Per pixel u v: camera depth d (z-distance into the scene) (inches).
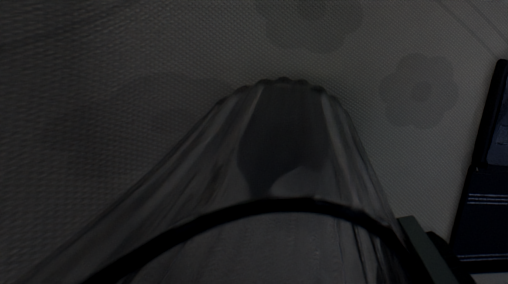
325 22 5.82
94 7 4.72
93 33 4.75
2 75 4.65
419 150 6.84
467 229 7.46
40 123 4.78
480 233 7.61
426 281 2.71
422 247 3.13
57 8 4.65
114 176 5.05
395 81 6.45
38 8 4.62
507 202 7.82
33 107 4.74
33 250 5.00
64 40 4.70
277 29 5.54
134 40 4.88
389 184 6.68
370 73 6.24
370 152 6.44
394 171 6.68
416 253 3.04
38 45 4.66
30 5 4.61
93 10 4.73
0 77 4.65
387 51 6.31
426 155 6.92
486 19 7.07
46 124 4.79
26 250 4.98
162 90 5.06
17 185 4.84
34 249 5.00
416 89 6.65
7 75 4.65
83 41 4.74
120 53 4.85
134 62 4.91
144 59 4.94
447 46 6.79
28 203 4.89
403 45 6.42
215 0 5.15
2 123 4.71
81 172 4.95
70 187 4.96
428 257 3.00
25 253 4.99
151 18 4.90
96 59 4.80
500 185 7.67
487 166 7.04
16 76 4.67
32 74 4.69
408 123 6.67
